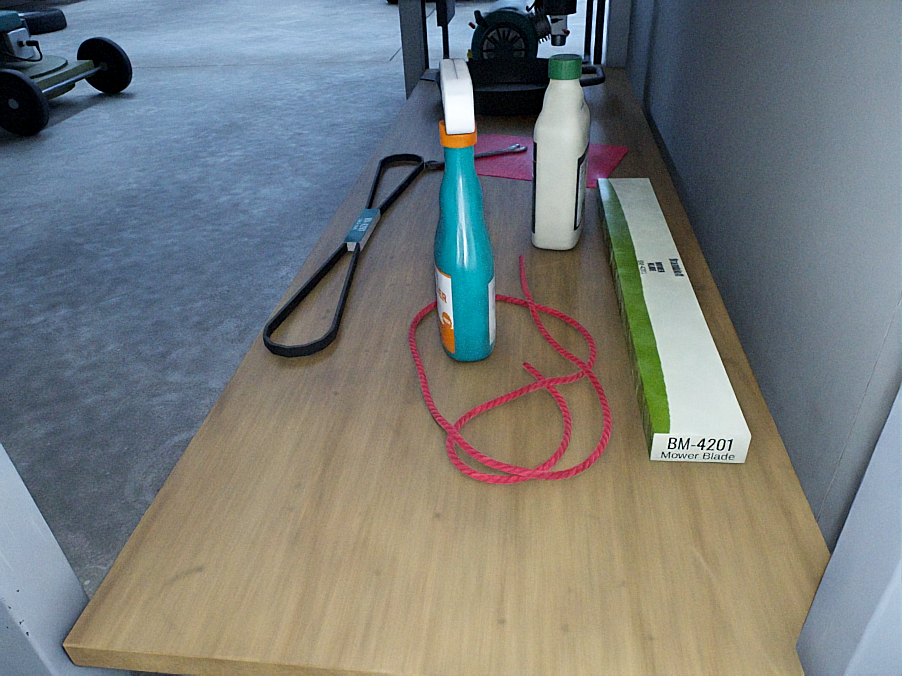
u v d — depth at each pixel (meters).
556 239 0.859
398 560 0.481
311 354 0.703
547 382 0.624
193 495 0.544
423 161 1.145
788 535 0.483
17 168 1.894
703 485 0.526
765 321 0.776
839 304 0.588
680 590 0.450
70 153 1.986
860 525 0.336
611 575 0.462
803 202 0.673
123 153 1.962
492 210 0.991
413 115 1.427
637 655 0.414
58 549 0.442
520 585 0.459
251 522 0.517
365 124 2.089
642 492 0.523
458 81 0.550
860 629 0.333
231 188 1.682
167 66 2.979
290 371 0.679
